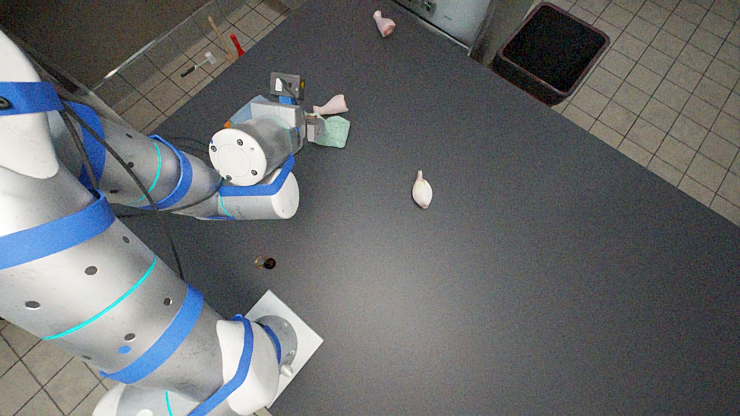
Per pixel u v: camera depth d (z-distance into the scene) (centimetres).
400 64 98.8
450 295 77.6
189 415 31.3
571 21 123.5
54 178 21.1
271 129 48.1
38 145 20.0
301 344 72.8
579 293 78.0
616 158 89.3
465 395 71.0
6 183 18.6
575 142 90.8
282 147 49.8
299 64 98.6
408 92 95.7
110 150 28.8
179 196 40.7
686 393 71.4
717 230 83.1
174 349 27.7
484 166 88.3
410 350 73.8
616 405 70.6
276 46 100.7
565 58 136.0
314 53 99.9
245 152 42.8
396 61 99.2
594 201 85.3
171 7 171.4
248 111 91.8
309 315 76.0
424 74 97.7
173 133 90.9
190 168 41.7
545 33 133.6
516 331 75.2
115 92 176.0
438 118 93.0
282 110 53.0
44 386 137.5
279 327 70.3
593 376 72.4
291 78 56.1
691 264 80.3
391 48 100.7
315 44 101.0
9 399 135.9
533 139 91.0
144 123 177.6
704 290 78.4
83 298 22.1
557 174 87.7
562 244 81.7
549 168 88.3
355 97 95.0
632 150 174.3
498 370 72.6
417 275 79.1
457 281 78.7
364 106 94.1
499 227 83.0
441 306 76.8
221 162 44.5
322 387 71.4
